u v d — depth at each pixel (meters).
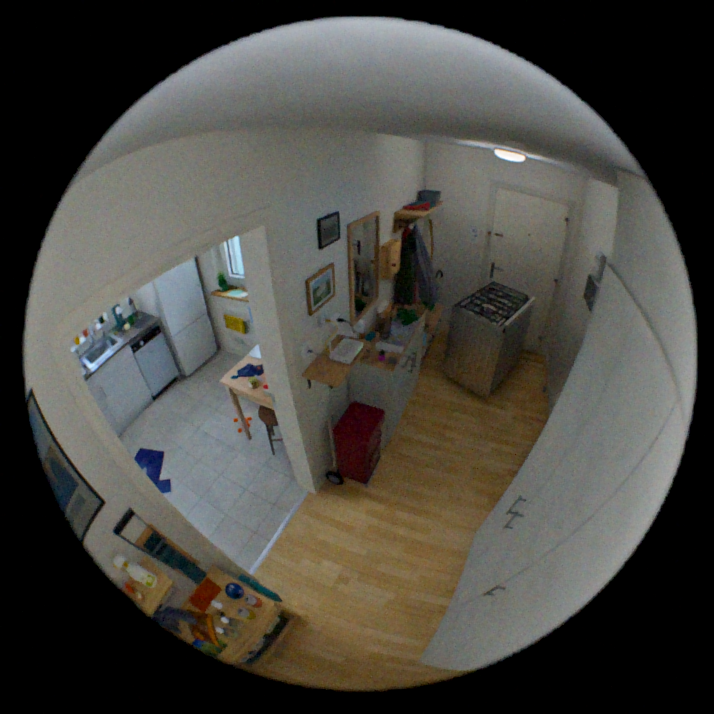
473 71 0.246
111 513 0.685
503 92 0.319
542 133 0.630
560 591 0.416
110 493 0.698
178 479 2.409
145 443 2.699
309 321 1.753
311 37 0.153
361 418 2.196
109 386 2.498
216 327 3.854
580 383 0.913
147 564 0.779
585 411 0.799
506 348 3.000
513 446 2.702
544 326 3.622
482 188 3.049
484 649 0.526
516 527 1.092
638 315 0.517
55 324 0.471
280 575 1.803
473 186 3.082
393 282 2.998
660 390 0.361
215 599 1.059
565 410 1.013
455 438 2.839
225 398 3.299
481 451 2.694
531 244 3.155
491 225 3.247
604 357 0.731
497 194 3.012
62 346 0.503
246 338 3.570
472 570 1.483
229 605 1.047
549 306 3.450
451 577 1.764
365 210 2.044
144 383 2.981
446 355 3.404
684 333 0.278
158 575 0.754
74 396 0.562
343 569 1.873
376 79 0.371
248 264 1.337
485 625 0.721
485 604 0.898
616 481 0.450
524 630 0.414
